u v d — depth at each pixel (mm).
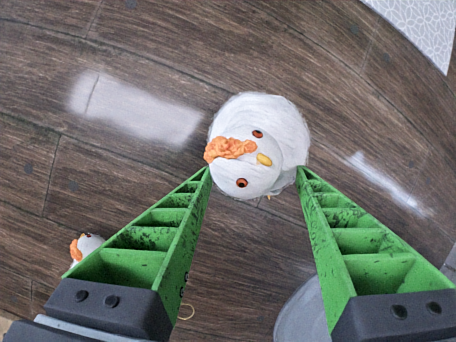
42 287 279
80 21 186
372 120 257
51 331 50
